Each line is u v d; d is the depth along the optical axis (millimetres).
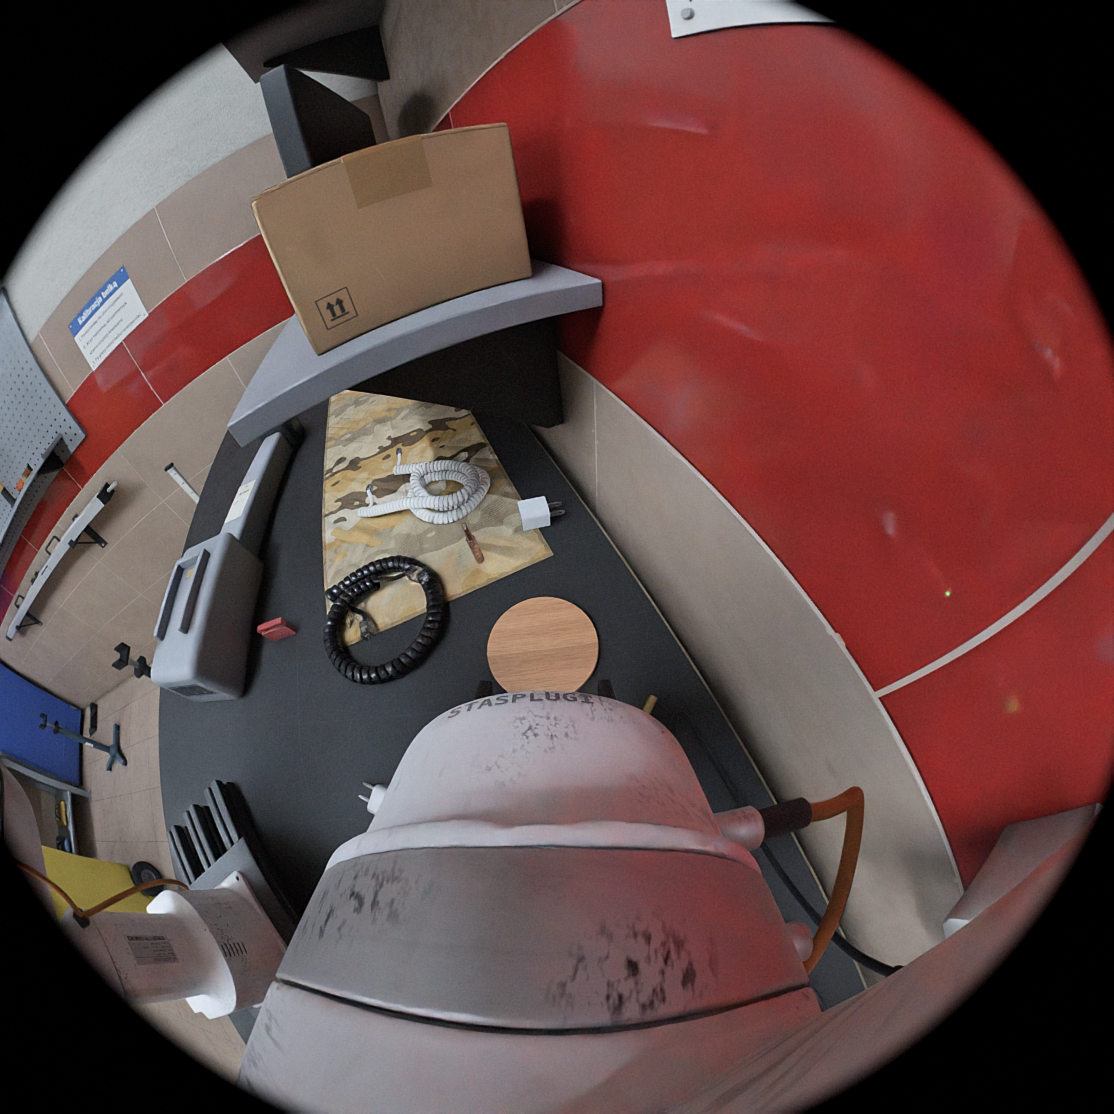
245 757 282
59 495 543
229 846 199
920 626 94
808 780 194
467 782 55
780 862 192
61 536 622
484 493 432
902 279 52
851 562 124
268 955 121
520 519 404
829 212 58
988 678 61
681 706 283
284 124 137
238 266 569
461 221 162
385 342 178
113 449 651
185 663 253
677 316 160
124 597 1021
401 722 301
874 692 125
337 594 367
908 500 87
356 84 290
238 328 707
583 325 255
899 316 61
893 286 56
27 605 514
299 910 189
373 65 190
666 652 312
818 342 96
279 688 327
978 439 52
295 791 264
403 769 67
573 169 148
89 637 968
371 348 177
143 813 845
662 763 64
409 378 284
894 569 102
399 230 151
